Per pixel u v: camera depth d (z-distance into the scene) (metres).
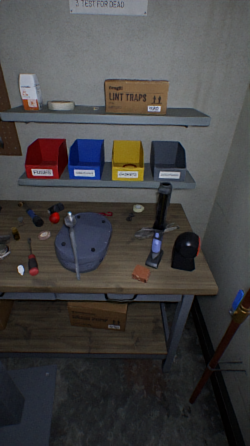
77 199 1.294
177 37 0.876
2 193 1.272
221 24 0.854
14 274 0.825
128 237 1.025
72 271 0.823
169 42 0.885
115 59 0.916
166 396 1.228
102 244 0.844
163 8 0.828
